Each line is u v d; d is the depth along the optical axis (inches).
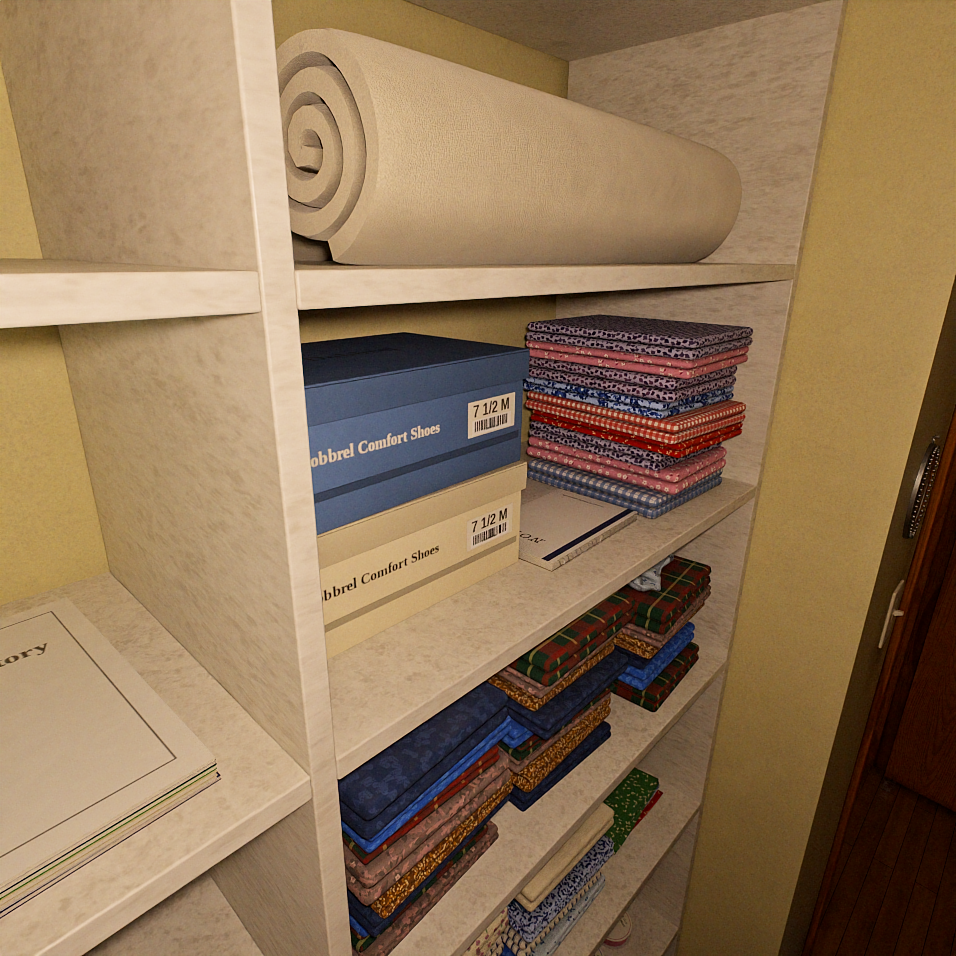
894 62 29.07
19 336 22.67
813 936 59.83
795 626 38.80
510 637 22.12
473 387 22.64
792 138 31.64
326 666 15.63
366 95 14.44
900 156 29.74
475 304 39.19
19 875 12.76
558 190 19.92
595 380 33.11
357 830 20.01
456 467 23.19
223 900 25.74
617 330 31.79
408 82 15.07
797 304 34.38
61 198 19.08
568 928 35.36
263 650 16.42
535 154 18.60
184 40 11.81
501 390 24.13
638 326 33.69
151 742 16.12
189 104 12.26
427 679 19.89
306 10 27.26
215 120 11.72
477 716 23.71
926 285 30.23
